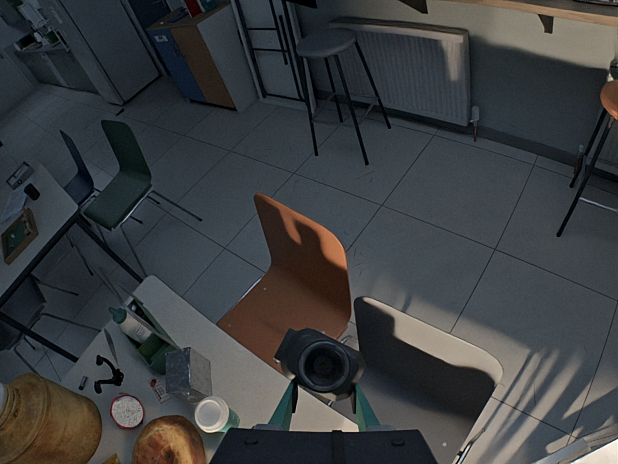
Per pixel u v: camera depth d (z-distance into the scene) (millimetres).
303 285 1362
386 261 1885
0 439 672
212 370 939
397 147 2371
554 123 1823
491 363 738
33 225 1594
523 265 1668
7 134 5438
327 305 1298
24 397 727
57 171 3606
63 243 2729
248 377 905
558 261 1624
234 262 2129
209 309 1973
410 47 1954
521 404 1303
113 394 954
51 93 5980
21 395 728
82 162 2131
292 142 2672
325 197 2258
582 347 1353
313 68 2714
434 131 2382
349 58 2296
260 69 2881
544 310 1508
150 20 3457
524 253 1703
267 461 130
